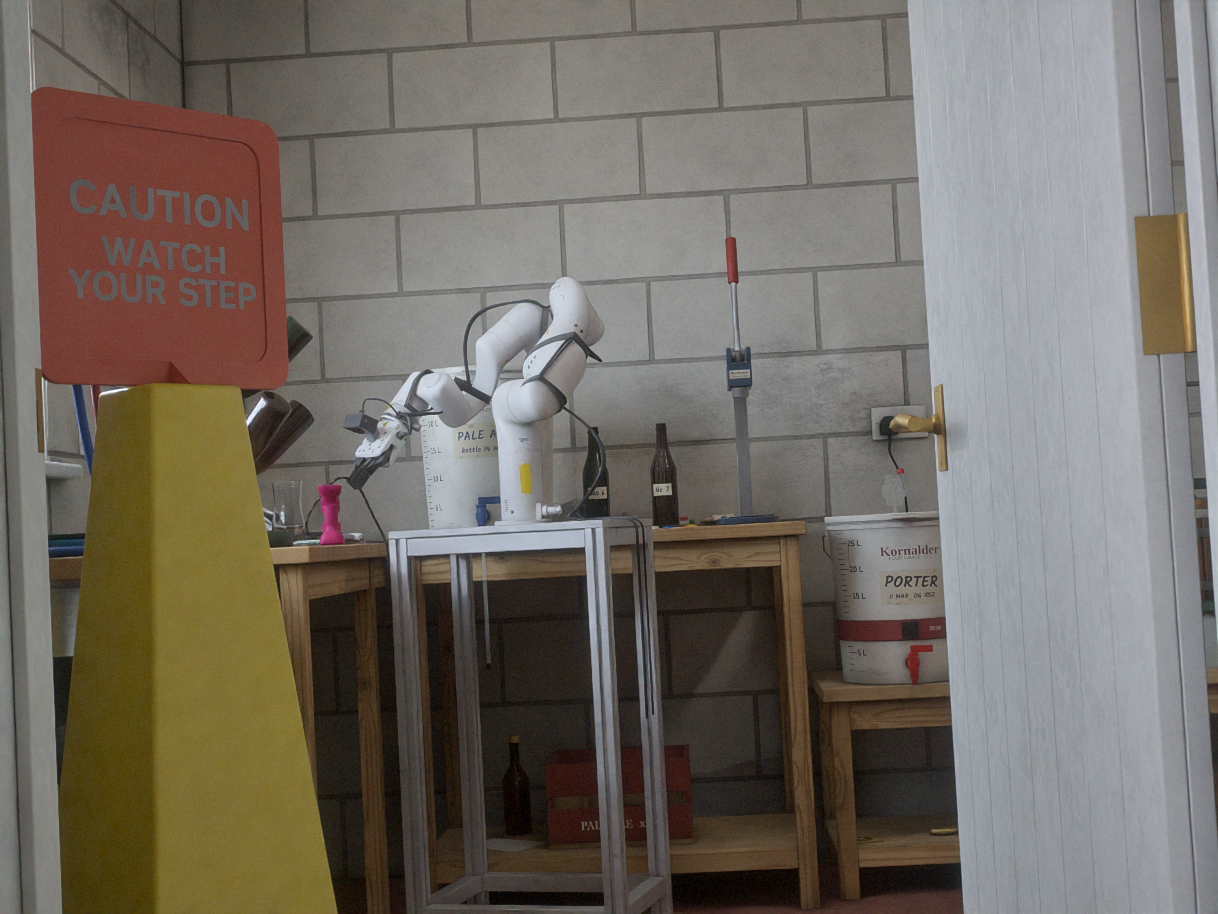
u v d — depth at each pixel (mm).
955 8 1803
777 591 4532
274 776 1492
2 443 1195
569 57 4698
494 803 4624
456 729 4563
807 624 4599
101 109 1501
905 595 4073
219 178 1587
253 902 1457
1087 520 1384
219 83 4748
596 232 4673
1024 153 1532
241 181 1604
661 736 3799
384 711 4654
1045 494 1522
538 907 3518
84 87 3954
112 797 1453
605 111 4686
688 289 4653
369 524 4674
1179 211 4591
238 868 1452
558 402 3664
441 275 4692
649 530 3820
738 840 4150
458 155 4703
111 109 1508
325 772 4651
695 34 4682
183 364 1543
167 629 1442
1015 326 1604
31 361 1225
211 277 1574
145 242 1527
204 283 1568
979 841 1918
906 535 4073
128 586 1467
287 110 4734
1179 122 4601
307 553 3220
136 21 4375
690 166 4667
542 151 4691
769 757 4589
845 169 4644
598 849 4130
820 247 4639
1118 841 1344
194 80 4752
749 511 4280
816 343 4630
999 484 1712
